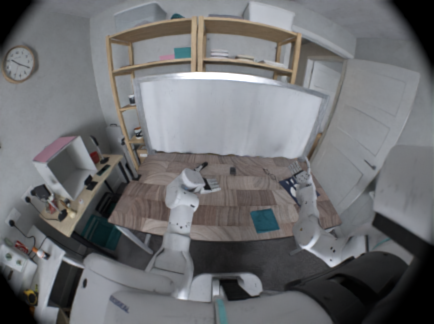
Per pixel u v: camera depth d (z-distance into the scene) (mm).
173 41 903
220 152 1136
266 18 551
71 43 522
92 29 649
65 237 660
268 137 1040
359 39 539
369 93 648
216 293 508
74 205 615
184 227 361
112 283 57
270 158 1133
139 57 967
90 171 911
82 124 994
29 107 345
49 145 592
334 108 1226
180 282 232
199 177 525
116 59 939
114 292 52
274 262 993
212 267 990
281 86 732
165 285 84
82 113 968
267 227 610
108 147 1489
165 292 79
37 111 432
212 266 998
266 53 952
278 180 907
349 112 976
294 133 1005
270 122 960
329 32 663
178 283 228
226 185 864
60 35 358
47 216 460
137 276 72
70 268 571
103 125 1347
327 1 339
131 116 1359
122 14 505
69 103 766
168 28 672
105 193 1343
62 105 687
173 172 947
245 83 800
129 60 931
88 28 614
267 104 864
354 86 821
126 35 623
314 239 271
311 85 1855
